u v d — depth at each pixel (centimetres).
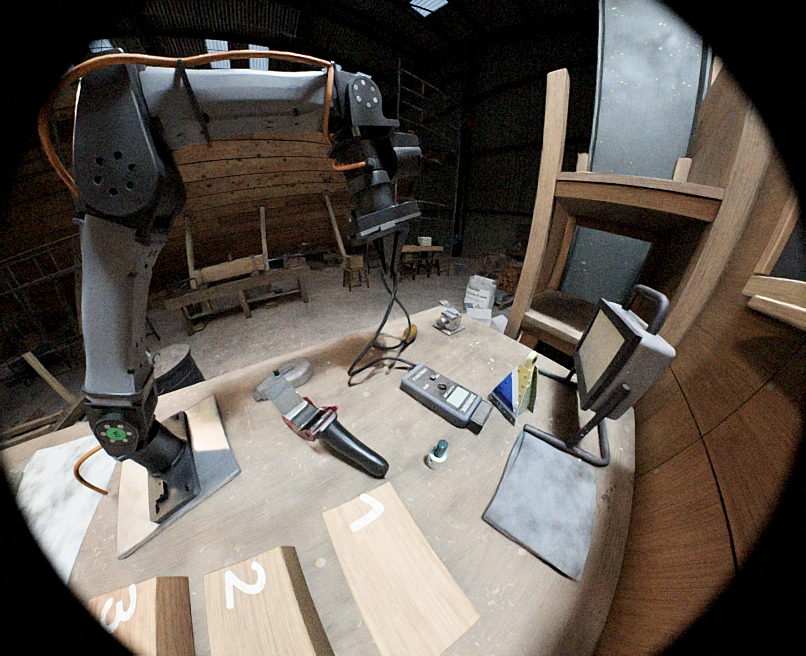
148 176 5.8
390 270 31.5
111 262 6.3
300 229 439.2
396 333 51.2
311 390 32.5
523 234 530.0
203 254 320.1
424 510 16.4
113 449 7.5
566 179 27.9
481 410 26.3
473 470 20.5
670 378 17.1
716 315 10.2
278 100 9.5
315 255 776.7
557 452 19.5
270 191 280.4
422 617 6.4
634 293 16.8
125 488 8.9
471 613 6.3
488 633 5.4
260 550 10.5
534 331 48.2
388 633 5.4
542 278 273.2
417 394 30.8
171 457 13.7
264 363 37.8
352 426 26.7
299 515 14.7
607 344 17.9
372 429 26.5
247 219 306.1
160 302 296.1
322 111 12.3
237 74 6.3
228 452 18.6
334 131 16.7
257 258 225.0
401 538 12.2
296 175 283.7
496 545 12.2
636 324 14.3
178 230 218.1
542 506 13.9
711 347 10.1
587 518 11.2
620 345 14.8
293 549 11.2
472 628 6.0
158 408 21.6
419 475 20.3
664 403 16.1
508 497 15.8
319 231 490.3
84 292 5.2
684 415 11.1
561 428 24.1
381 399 31.8
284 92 9.3
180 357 81.0
